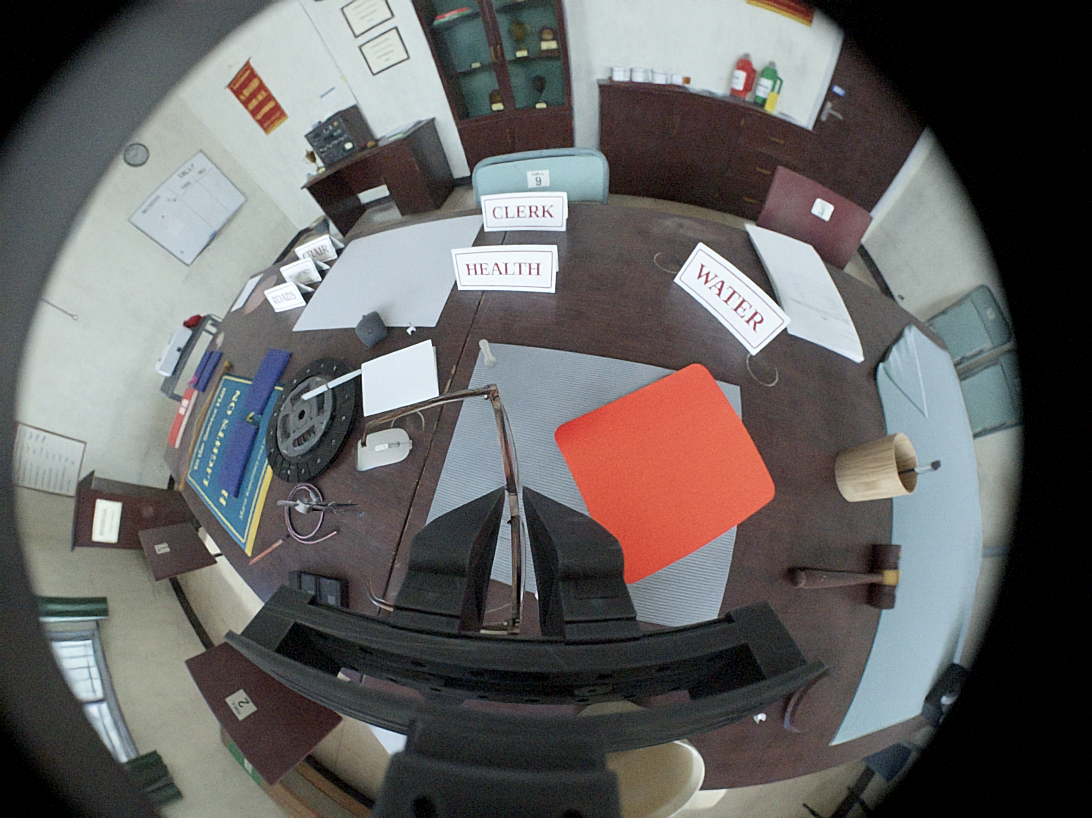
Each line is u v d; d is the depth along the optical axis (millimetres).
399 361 412
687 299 315
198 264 1825
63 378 786
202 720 641
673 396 281
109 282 991
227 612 1317
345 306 544
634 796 103
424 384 393
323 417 422
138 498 1163
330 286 605
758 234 282
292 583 344
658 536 243
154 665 732
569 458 300
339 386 440
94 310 939
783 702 109
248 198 1992
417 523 338
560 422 319
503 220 455
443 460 354
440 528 79
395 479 367
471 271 407
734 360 269
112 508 948
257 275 937
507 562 288
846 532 145
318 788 560
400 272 521
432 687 56
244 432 516
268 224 2409
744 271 292
